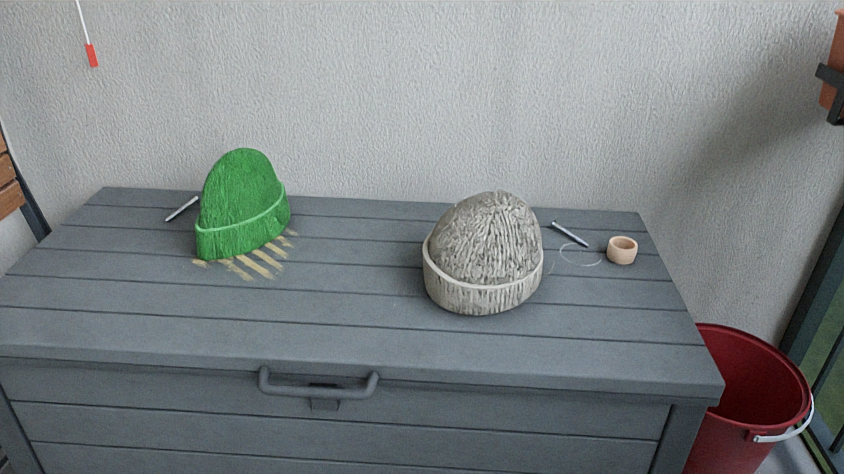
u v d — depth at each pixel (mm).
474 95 1119
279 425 892
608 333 852
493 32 1056
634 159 1168
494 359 801
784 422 1176
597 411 837
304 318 865
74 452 955
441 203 1172
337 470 941
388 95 1128
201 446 929
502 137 1160
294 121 1167
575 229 1099
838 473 1160
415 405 852
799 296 1318
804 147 1135
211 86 1139
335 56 1095
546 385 792
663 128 1131
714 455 1142
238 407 876
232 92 1143
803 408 1109
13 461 968
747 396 1299
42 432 933
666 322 876
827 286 1246
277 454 929
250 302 893
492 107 1129
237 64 1113
